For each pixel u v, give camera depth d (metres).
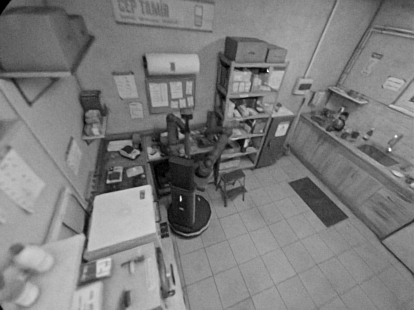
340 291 2.064
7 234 0.747
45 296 0.670
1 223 0.722
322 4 2.244
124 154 2.132
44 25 0.814
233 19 2.001
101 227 1.174
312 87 3.113
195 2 1.781
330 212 2.864
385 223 2.467
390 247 2.439
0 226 0.722
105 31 1.695
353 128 3.123
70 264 0.752
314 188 3.228
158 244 1.317
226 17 1.965
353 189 2.785
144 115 2.377
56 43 0.865
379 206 2.496
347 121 3.196
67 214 1.216
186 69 1.946
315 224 2.682
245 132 2.834
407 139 2.503
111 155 2.150
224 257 2.220
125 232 1.164
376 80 2.720
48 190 1.063
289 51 2.504
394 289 2.133
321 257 2.327
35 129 1.050
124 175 1.964
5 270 0.675
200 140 2.573
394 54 2.488
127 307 0.842
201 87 2.400
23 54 0.848
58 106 1.369
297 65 2.704
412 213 2.185
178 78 2.199
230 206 2.790
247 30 2.129
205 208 2.433
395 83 2.527
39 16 0.790
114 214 1.250
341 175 2.927
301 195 3.076
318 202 2.995
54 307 0.650
